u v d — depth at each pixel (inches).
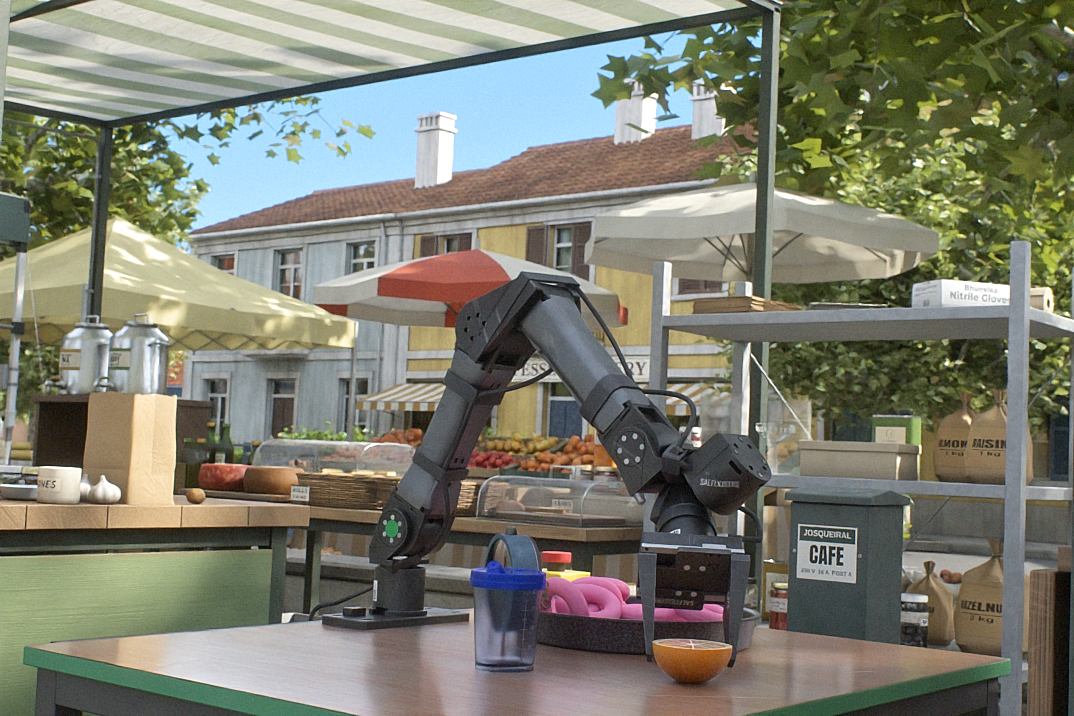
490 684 51.15
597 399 61.21
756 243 167.59
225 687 48.11
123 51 194.39
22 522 93.25
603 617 62.67
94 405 104.89
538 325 63.54
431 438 66.89
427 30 181.94
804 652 64.11
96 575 98.25
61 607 96.10
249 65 204.54
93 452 104.26
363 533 166.79
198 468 206.09
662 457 58.33
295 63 204.20
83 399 222.96
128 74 207.70
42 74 208.19
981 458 131.00
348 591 238.95
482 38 187.39
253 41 192.98
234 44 194.01
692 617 62.24
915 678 57.46
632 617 63.30
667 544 55.80
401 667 54.25
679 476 58.53
